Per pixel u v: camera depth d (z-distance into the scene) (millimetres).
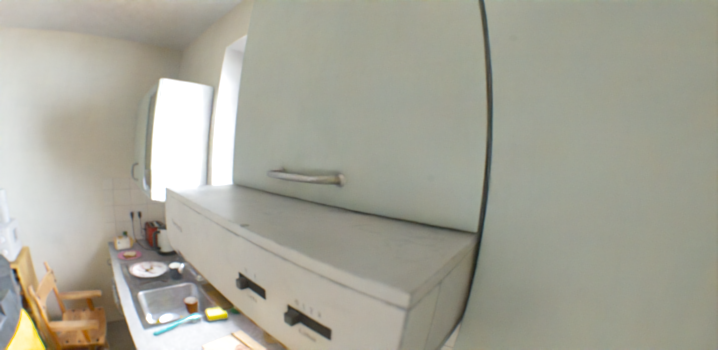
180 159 1329
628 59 138
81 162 1483
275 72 458
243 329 1000
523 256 211
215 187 489
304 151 404
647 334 109
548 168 199
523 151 215
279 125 446
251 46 523
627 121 147
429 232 255
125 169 1783
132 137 1807
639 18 119
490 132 251
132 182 1831
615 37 142
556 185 194
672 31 96
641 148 139
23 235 1065
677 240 108
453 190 260
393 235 242
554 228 194
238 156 540
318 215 313
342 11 355
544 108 200
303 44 410
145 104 1478
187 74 1860
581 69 172
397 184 303
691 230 98
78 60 1329
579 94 176
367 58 328
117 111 1677
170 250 1693
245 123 523
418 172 286
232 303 277
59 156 1331
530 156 210
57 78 1222
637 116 140
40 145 1193
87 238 1521
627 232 146
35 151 1162
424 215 281
